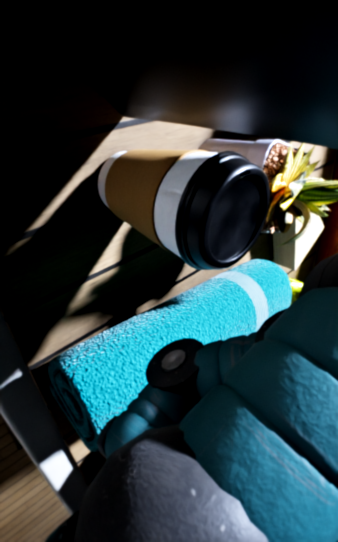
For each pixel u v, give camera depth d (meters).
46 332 0.250
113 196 0.207
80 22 0.140
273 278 0.329
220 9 0.096
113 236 0.257
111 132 0.220
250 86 0.123
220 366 0.063
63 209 0.220
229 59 0.115
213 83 0.134
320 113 0.116
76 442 0.327
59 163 0.205
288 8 0.084
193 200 0.156
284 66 0.105
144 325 0.255
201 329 0.265
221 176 0.153
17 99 0.174
